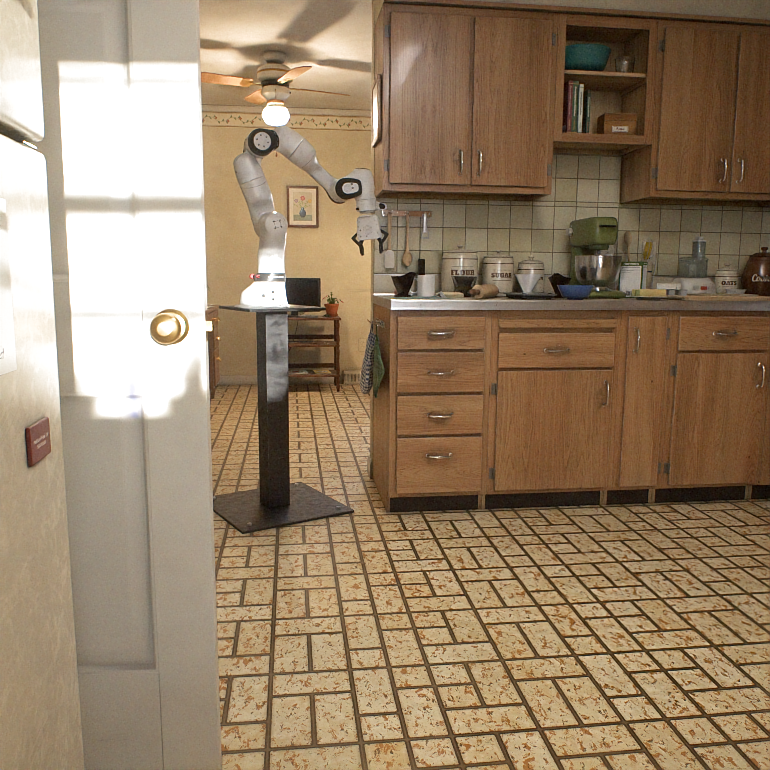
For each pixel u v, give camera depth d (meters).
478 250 3.551
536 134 3.190
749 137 3.315
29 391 0.921
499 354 3.017
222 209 6.439
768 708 1.733
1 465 0.829
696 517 3.114
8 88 0.860
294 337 6.566
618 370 3.111
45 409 0.981
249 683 1.830
